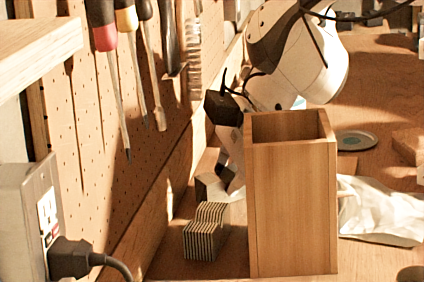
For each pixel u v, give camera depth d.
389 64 1.921
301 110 1.037
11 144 0.648
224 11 1.718
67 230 0.714
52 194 0.615
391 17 3.613
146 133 1.004
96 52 0.804
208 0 1.480
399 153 1.335
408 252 0.997
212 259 1.021
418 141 1.297
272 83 1.139
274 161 0.921
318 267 0.960
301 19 0.989
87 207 0.770
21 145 0.668
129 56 0.928
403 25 3.612
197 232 1.017
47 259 0.602
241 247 1.055
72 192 0.728
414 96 1.644
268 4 1.031
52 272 0.604
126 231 0.924
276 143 0.921
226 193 1.191
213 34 1.533
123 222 0.895
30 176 0.575
